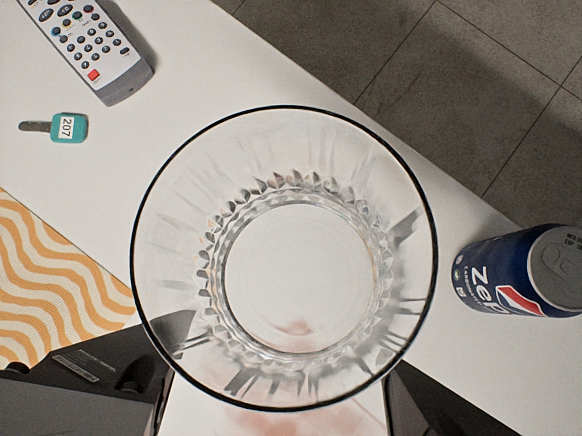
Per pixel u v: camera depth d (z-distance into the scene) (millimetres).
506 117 1223
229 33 432
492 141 1210
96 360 126
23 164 404
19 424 99
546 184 1196
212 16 434
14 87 415
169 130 414
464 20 1266
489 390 387
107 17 409
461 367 389
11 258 389
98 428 102
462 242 407
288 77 427
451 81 1234
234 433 374
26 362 376
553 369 392
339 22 1251
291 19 1247
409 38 1251
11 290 385
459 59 1246
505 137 1213
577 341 396
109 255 394
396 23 1257
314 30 1244
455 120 1216
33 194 400
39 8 406
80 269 390
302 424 377
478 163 1199
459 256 389
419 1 1270
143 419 106
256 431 375
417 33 1254
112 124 413
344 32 1246
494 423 143
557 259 287
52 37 404
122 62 400
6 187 400
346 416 379
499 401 386
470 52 1250
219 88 423
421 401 147
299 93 425
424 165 418
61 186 402
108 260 393
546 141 1216
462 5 1273
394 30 1253
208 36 431
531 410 385
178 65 425
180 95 420
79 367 120
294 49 1233
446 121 1215
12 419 99
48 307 384
